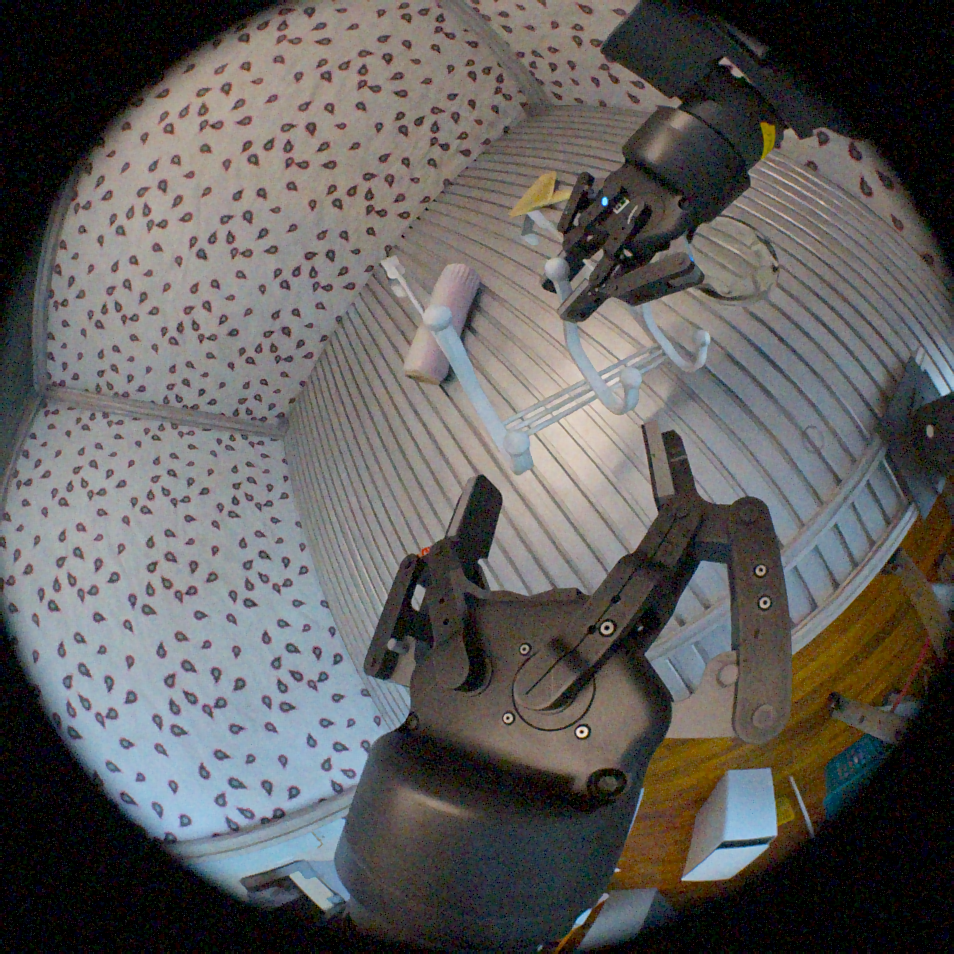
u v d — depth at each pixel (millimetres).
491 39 208
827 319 173
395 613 110
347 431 672
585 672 52
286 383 842
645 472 322
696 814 494
